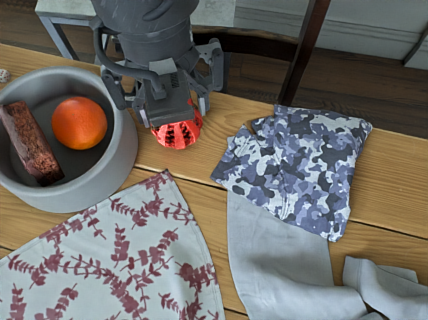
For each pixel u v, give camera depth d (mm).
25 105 420
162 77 328
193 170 490
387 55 1448
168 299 432
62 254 449
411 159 497
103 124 448
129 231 460
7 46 559
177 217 466
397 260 450
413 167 493
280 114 513
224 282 440
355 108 1380
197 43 725
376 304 413
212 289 436
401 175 489
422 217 469
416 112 1376
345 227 455
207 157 497
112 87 398
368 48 1431
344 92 1404
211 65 402
